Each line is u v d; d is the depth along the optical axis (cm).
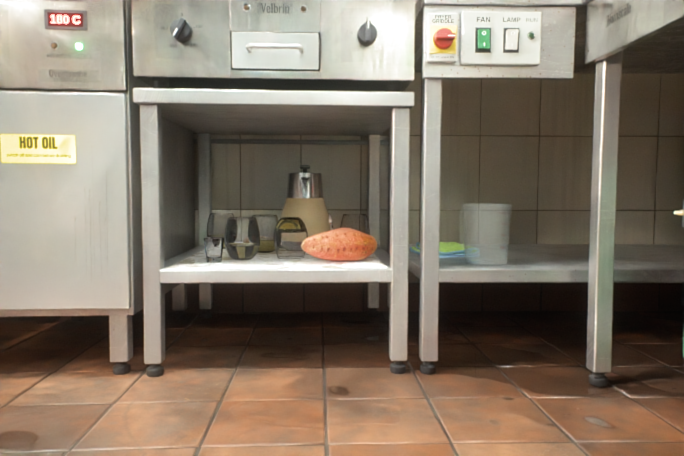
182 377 129.4
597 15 119.0
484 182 198.4
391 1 124.3
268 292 197.6
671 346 158.4
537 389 122.9
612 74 120.2
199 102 123.9
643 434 100.8
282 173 195.1
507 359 144.3
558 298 202.2
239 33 123.0
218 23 123.0
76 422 105.0
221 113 139.3
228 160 194.0
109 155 123.8
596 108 123.1
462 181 198.0
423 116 129.0
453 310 200.8
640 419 107.3
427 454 92.0
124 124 123.6
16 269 124.4
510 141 197.9
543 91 197.3
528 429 102.0
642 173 200.6
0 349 153.7
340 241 139.0
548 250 174.6
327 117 145.6
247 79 125.6
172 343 159.5
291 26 123.7
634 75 198.3
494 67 125.4
